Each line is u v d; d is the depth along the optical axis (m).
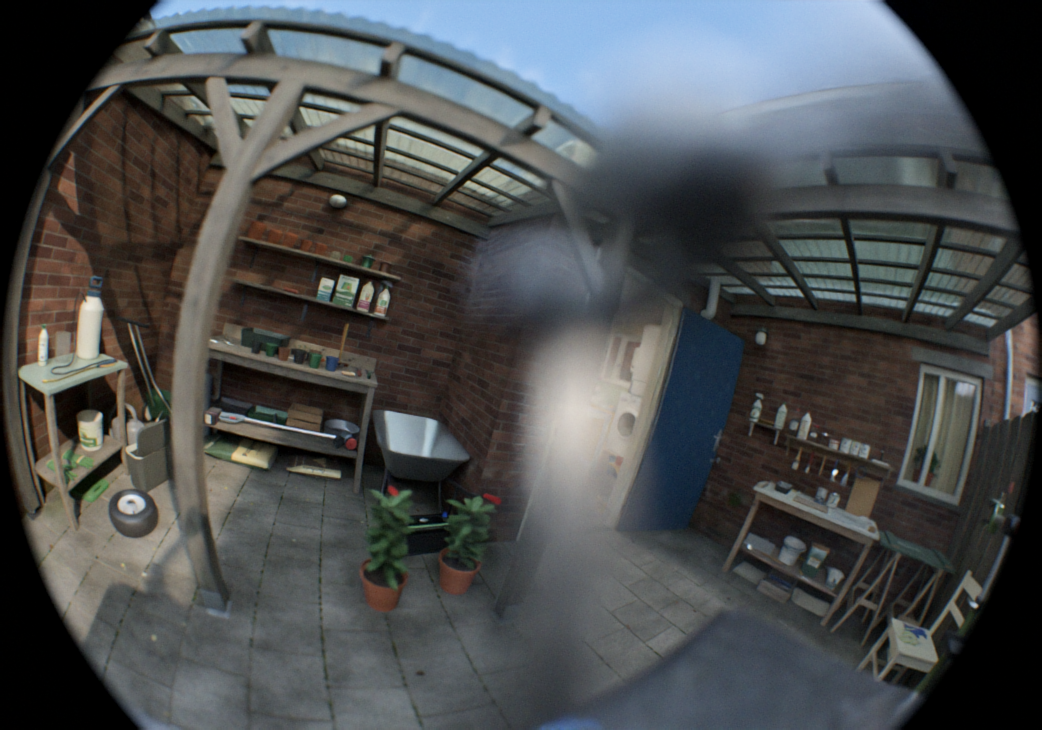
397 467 1.788
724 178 0.076
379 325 2.448
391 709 0.601
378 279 2.373
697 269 0.123
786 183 0.061
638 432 2.630
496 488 1.946
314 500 1.733
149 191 0.771
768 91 0.051
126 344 0.980
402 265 2.444
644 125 0.073
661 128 0.073
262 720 0.302
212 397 1.786
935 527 0.672
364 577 1.067
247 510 1.287
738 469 2.627
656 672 0.346
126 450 0.731
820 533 1.689
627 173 0.085
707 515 2.777
